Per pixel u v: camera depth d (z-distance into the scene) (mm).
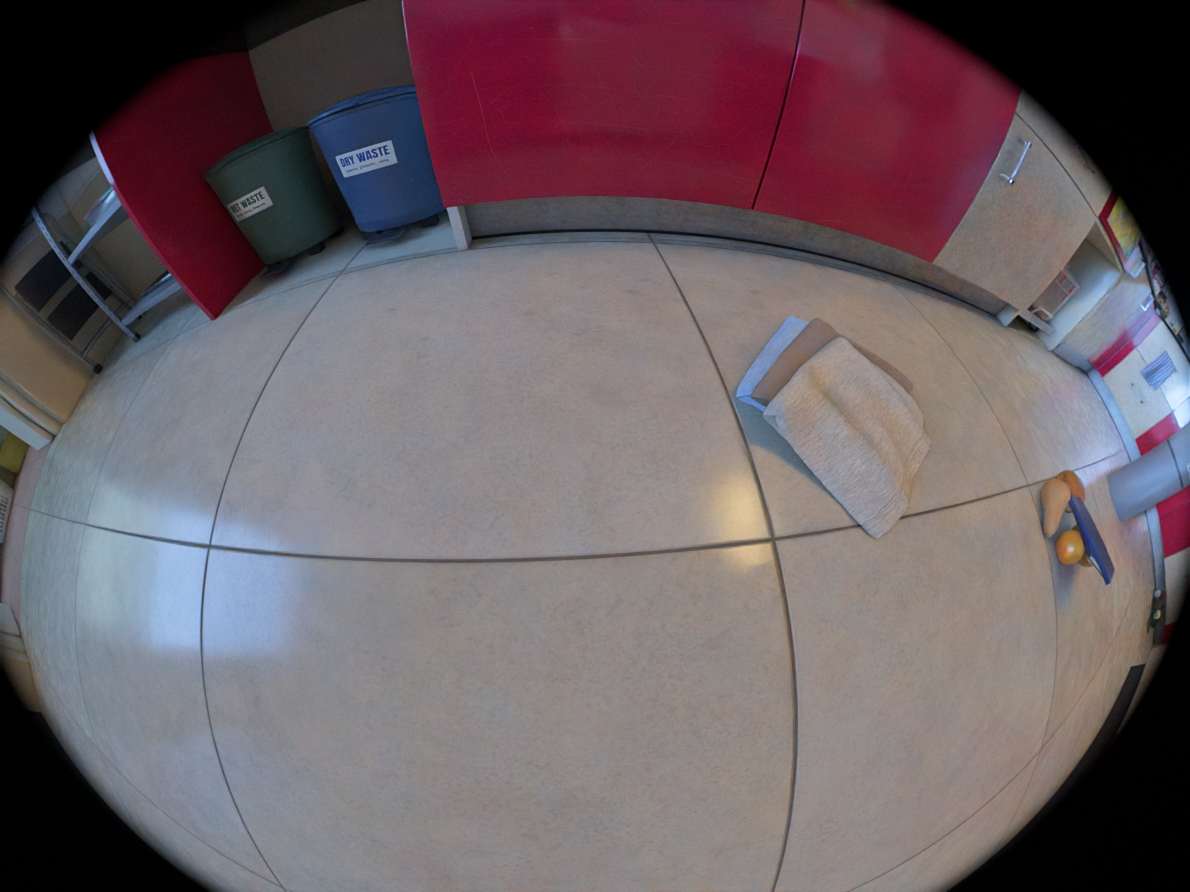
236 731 164
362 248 569
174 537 264
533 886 110
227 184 286
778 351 370
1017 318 652
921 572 254
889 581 253
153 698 147
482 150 326
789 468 313
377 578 263
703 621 248
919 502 292
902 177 275
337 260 551
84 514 258
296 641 228
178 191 219
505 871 121
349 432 334
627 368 371
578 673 230
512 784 180
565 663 234
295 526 282
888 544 271
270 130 341
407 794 165
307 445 326
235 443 330
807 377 311
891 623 233
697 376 367
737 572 267
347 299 462
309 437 331
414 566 269
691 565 271
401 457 319
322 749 177
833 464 293
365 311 440
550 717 212
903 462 291
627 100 254
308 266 557
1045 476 302
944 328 476
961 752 129
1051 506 245
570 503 297
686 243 534
